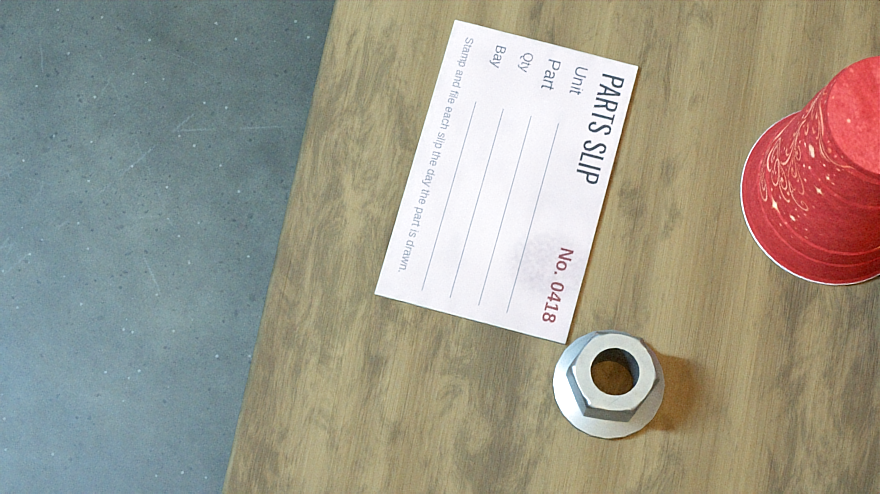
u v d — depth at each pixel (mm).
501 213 812
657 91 828
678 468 786
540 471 786
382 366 797
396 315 803
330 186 817
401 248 808
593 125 822
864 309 803
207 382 1567
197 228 1600
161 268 1592
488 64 829
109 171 1613
